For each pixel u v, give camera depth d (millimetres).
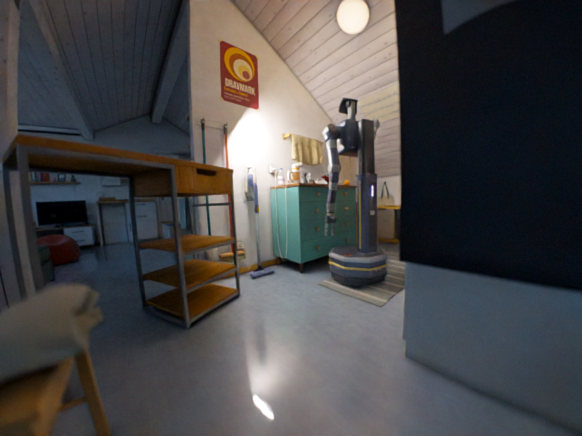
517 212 476
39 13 1172
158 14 1898
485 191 525
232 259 1930
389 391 701
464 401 628
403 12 629
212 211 1845
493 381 623
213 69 1771
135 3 1634
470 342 675
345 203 2388
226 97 1869
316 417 623
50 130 3058
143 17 1837
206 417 625
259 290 1640
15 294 945
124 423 585
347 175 3074
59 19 1370
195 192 1182
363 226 1586
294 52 2140
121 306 1385
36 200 3216
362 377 773
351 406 655
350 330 1080
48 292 319
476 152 532
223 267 1466
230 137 1921
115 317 1237
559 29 374
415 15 603
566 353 485
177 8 1940
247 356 913
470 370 677
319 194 2028
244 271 2075
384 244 3142
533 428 499
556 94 399
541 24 396
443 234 610
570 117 386
